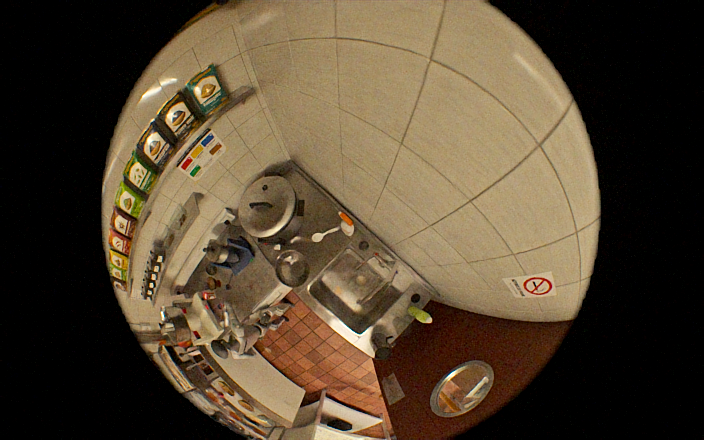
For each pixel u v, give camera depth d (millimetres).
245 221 802
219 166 711
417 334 910
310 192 1191
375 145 388
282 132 866
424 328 914
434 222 431
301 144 783
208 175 672
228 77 384
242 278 932
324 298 1070
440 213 382
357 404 981
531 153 101
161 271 410
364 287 1198
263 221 803
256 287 917
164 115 184
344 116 380
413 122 252
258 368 948
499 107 107
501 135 133
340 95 322
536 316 154
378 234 945
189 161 500
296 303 1651
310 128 571
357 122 365
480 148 181
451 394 811
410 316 865
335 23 141
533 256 164
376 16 100
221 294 861
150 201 256
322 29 163
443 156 257
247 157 860
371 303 1147
